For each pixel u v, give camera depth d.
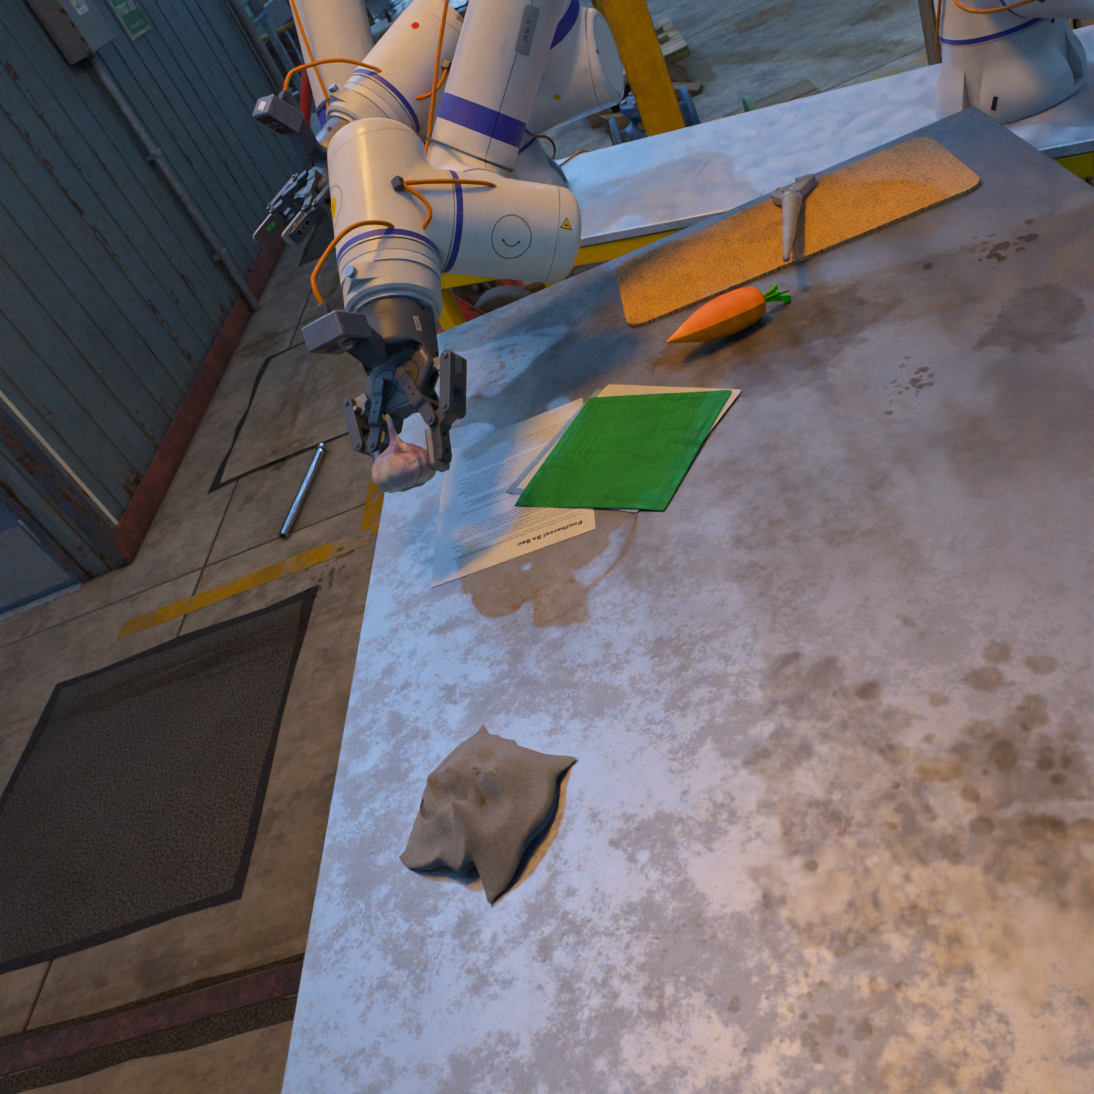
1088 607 0.609
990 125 1.151
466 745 0.723
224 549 3.077
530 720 0.733
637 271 1.237
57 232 3.527
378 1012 0.600
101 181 3.929
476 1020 0.570
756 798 0.604
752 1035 0.501
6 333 3.085
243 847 2.039
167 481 3.626
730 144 1.688
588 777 0.670
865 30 4.256
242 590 2.835
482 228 0.964
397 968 0.618
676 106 2.493
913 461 0.773
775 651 0.686
